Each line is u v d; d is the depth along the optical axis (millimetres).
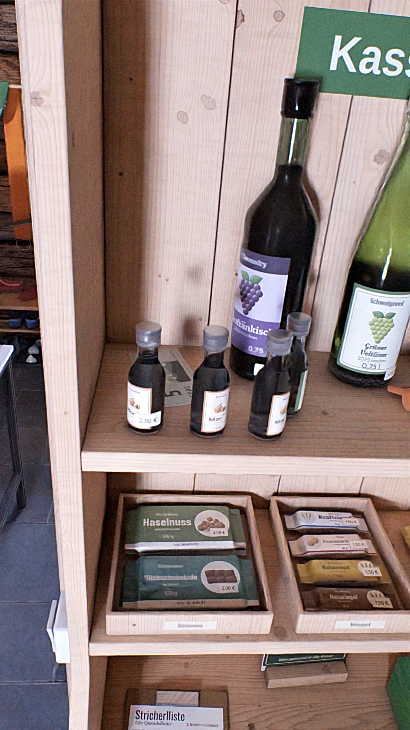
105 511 752
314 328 662
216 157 558
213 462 479
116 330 647
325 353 672
